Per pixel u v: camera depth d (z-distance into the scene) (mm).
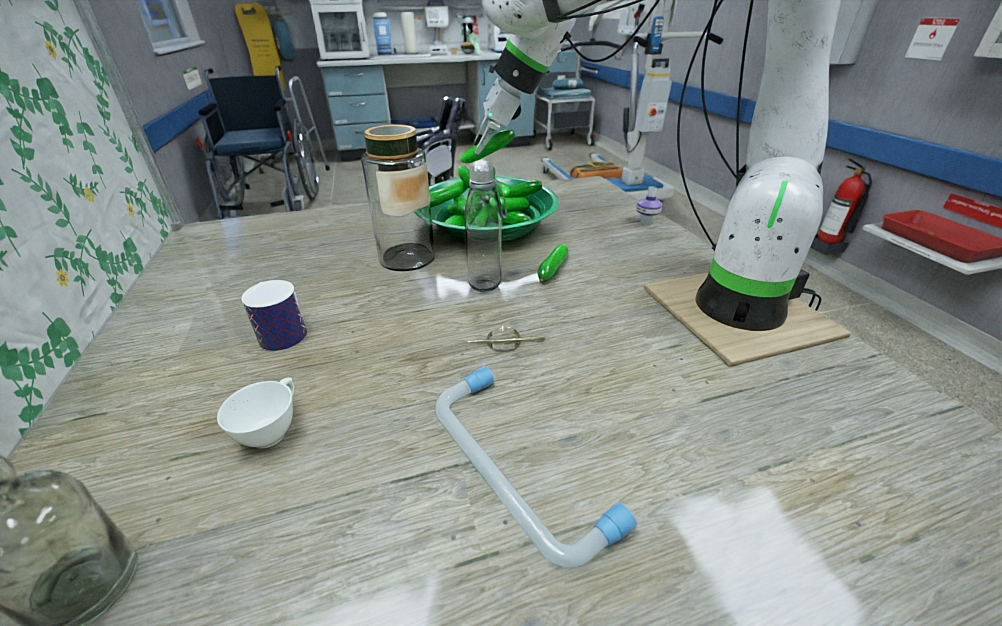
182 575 466
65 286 753
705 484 546
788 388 679
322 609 438
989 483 542
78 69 900
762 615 429
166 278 982
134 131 1071
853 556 473
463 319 839
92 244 845
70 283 767
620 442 600
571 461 576
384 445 601
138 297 919
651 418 634
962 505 519
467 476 560
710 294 815
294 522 513
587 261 1021
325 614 435
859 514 512
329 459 584
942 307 2001
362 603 442
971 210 1848
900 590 446
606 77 4436
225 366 738
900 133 2058
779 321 780
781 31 731
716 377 701
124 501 538
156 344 789
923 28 1913
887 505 520
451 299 897
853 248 2347
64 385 706
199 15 3600
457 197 1173
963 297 1921
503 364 733
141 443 609
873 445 590
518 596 446
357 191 3686
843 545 483
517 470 566
